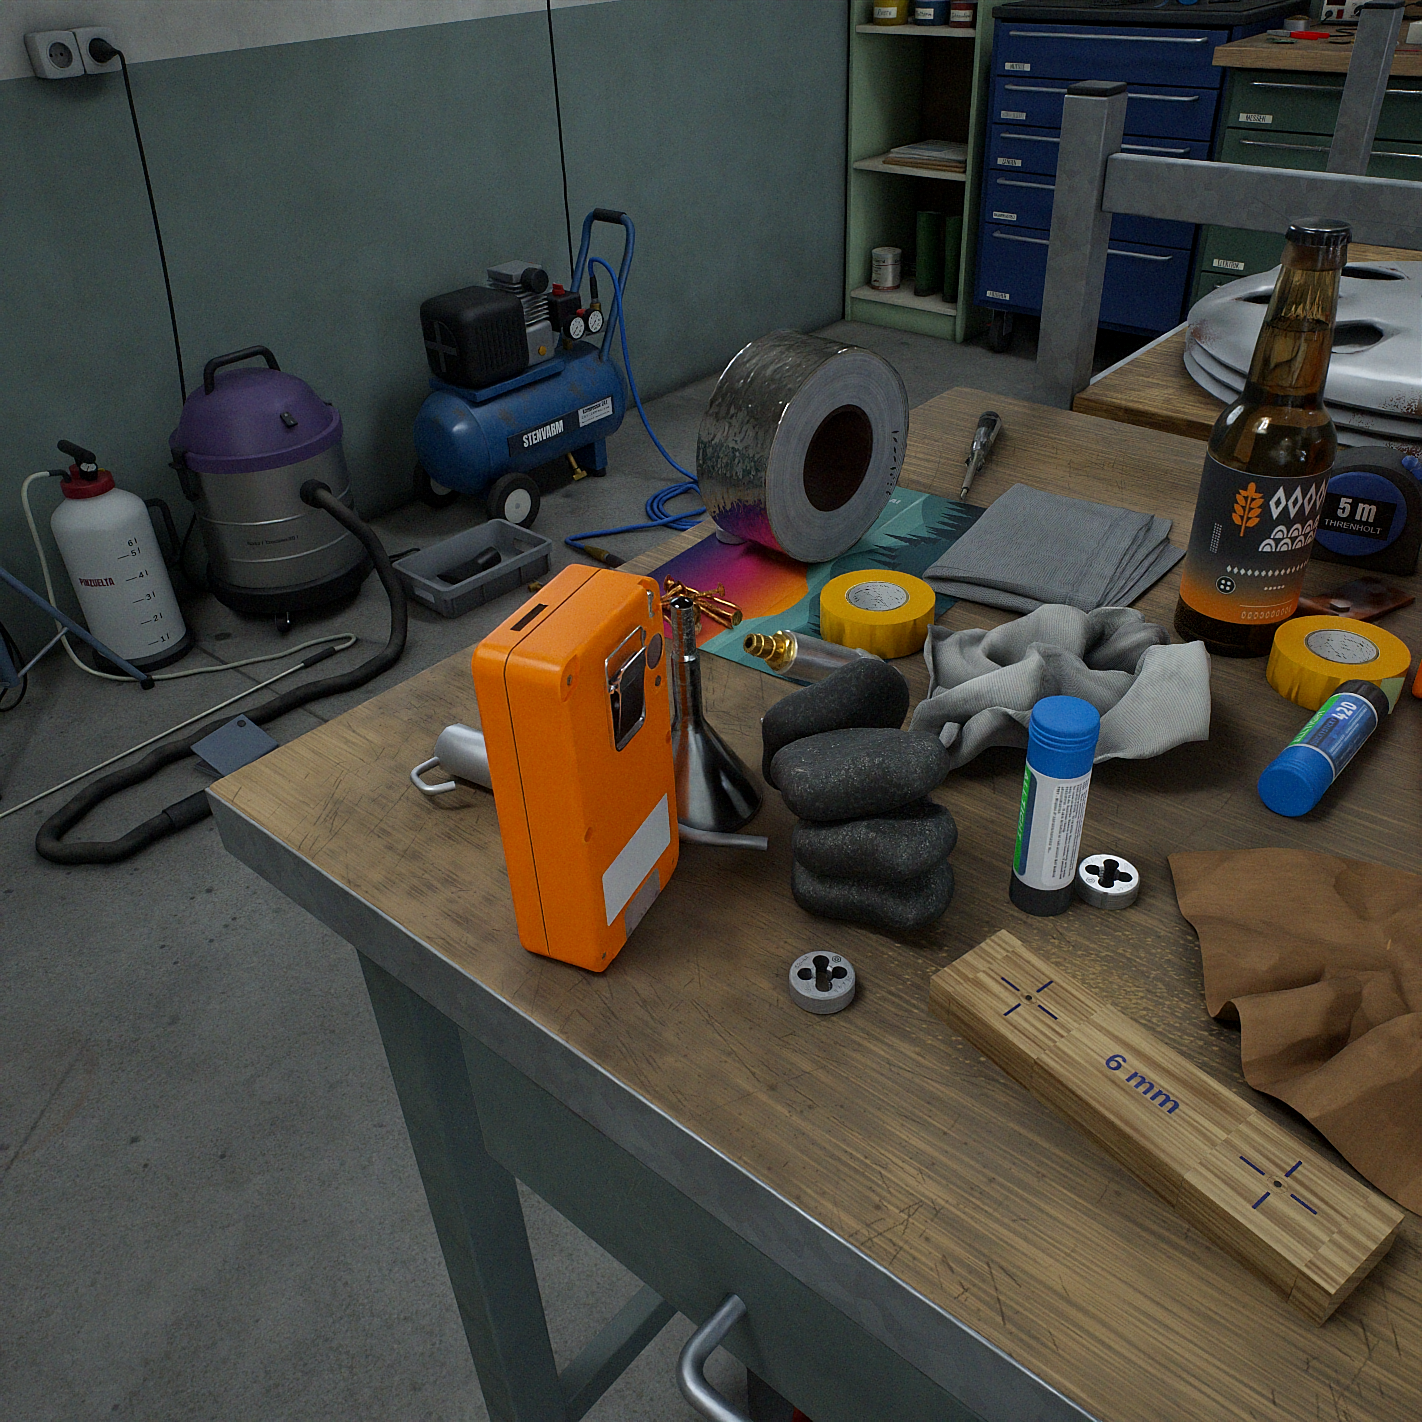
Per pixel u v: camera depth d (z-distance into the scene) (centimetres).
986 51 350.0
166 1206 143.9
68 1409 124.9
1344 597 71.1
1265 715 62.4
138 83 227.0
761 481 70.5
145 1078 159.7
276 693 235.8
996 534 77.5
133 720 229.8
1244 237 299.8
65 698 237.1
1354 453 73.1
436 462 279.9
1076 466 88.9
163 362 248.1
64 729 228.2
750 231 369.2
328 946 178.5
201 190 242.2
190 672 242.1
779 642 59.5
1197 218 89.3
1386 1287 37.4
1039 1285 37.8
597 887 46.8
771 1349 47.0
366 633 253.6
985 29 345.9
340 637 251.8
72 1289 135.7
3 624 241.6
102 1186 146.5
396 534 292.2
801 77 363.2
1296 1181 38.4
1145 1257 38.4
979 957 46.8
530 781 44.2
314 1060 161.2
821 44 364.9
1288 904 50.4
